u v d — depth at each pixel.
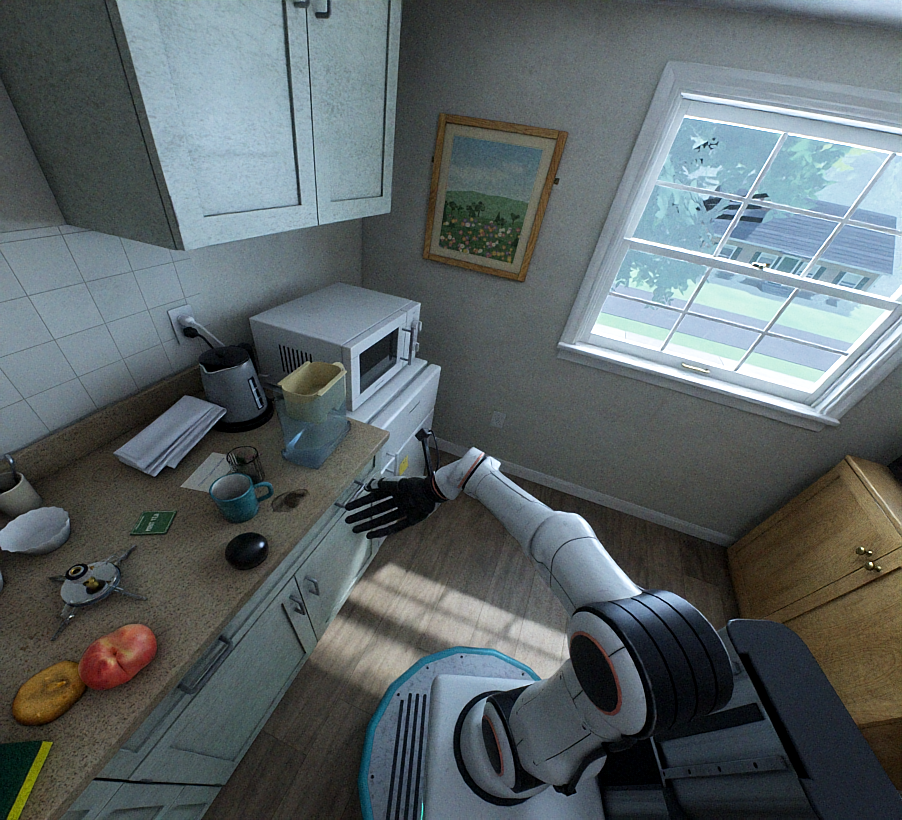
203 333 1.088
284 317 1.106
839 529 1.293
